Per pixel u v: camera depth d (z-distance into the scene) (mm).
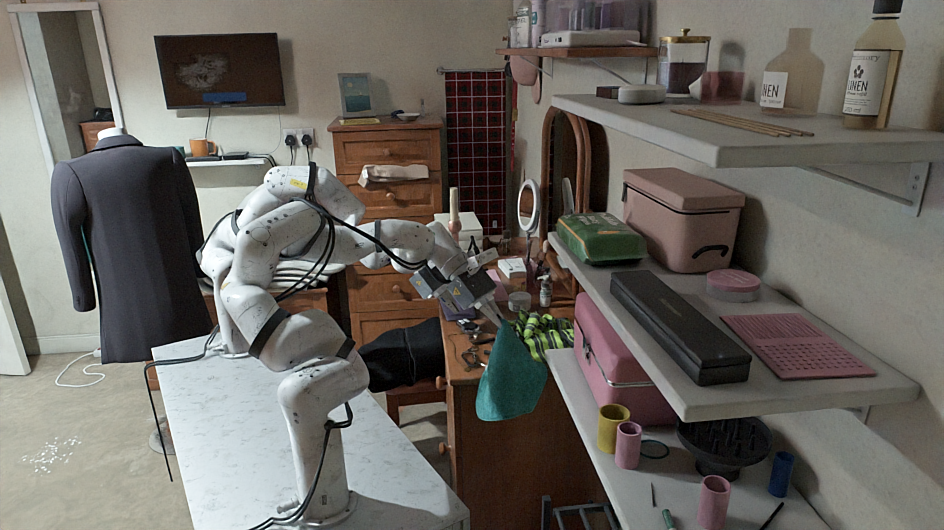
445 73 2877
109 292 2169
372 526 1144
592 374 1074
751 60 910
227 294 1145
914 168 617
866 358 681
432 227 1408
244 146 2943
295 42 2806
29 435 2485
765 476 877
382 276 2799
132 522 2016
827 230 763
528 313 1600
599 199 1703
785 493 833
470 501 1581
